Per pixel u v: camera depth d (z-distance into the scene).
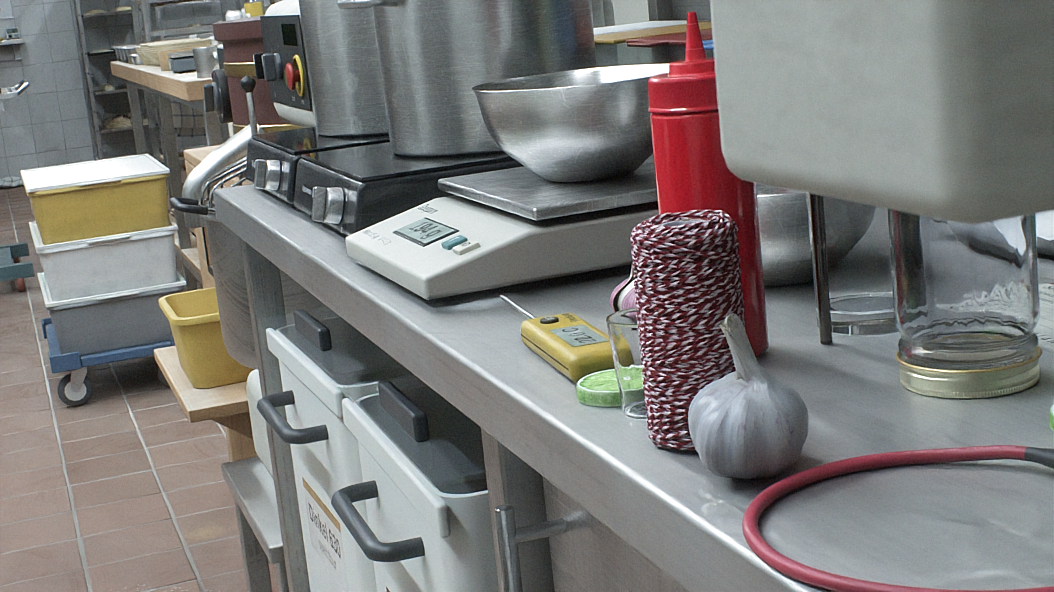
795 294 1.057
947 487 0.665
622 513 0.743
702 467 0.724
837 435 0.750
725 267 0.730
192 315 2.856
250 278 1.979
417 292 1.145
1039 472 0.671
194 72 4.937
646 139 1.225
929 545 0.605
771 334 0.956
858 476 0.690
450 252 1.166
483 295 1.161
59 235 4.448
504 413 0.905
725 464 0.683
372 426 1.499
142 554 3.269
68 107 10.943
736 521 0.652
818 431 0.759
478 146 1.486
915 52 0.282
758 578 0.609
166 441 4.094
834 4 0.305
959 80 0.275
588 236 1.164
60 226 4.444
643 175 1.254
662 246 0.725
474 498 1.273
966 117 0.276
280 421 1.781
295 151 1.708
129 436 4.182
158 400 4.531
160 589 3.062
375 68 1.763
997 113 0.276
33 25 10.786
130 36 11.011
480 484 1.665
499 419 0.916
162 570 3.162
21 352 5.384
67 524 3.513
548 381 0.902
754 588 0.614
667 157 0.881
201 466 3.842
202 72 4.507
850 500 0.662
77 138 10.994
